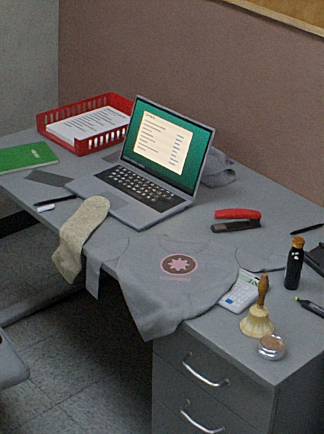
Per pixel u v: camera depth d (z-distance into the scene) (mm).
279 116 2267
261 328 1730
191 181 2154
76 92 2901
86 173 2231
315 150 2228
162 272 1876
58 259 1989
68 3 2730
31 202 2048
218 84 2379
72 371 2525
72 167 2248
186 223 2087
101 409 2406
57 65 2917
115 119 2526
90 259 1897
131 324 2787
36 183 2137
